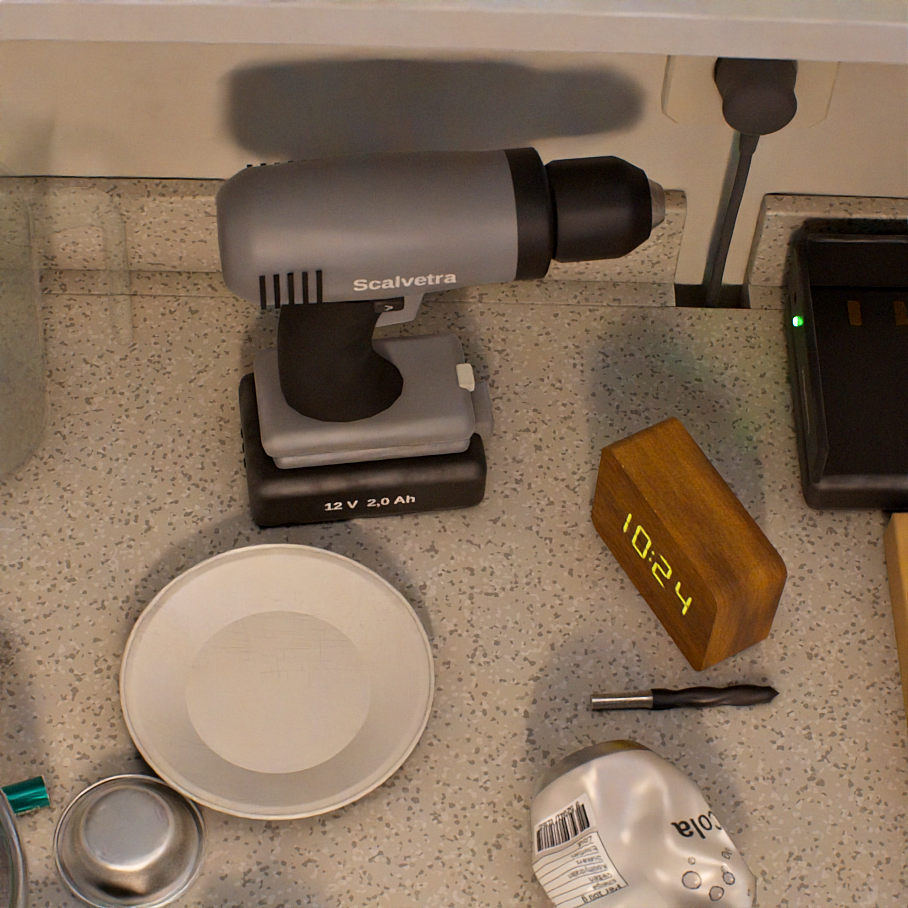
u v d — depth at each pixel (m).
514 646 1.014
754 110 0.995
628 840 0.913
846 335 1.090
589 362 1.112
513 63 1.029
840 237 1.077
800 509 1.065
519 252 0.910
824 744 0.990
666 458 0.992
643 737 0.989
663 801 0.915
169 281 1.132
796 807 0.971
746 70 0.993
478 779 0.974
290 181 0.898
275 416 1.006
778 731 0.993
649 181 0.931
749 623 0.987
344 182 0.897
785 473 1.077
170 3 0.728
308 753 0.972
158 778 0.965
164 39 0.742
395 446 1.015
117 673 0.997
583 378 1.106
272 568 1.015
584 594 1.032
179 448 1.071
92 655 1.002
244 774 0.962
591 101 1.051
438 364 1.027
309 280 0.902
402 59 1.027
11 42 1.016
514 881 0.946
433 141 1.075
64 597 1.020
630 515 1.004
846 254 1.085
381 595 1.006
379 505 1.039
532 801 0.927
